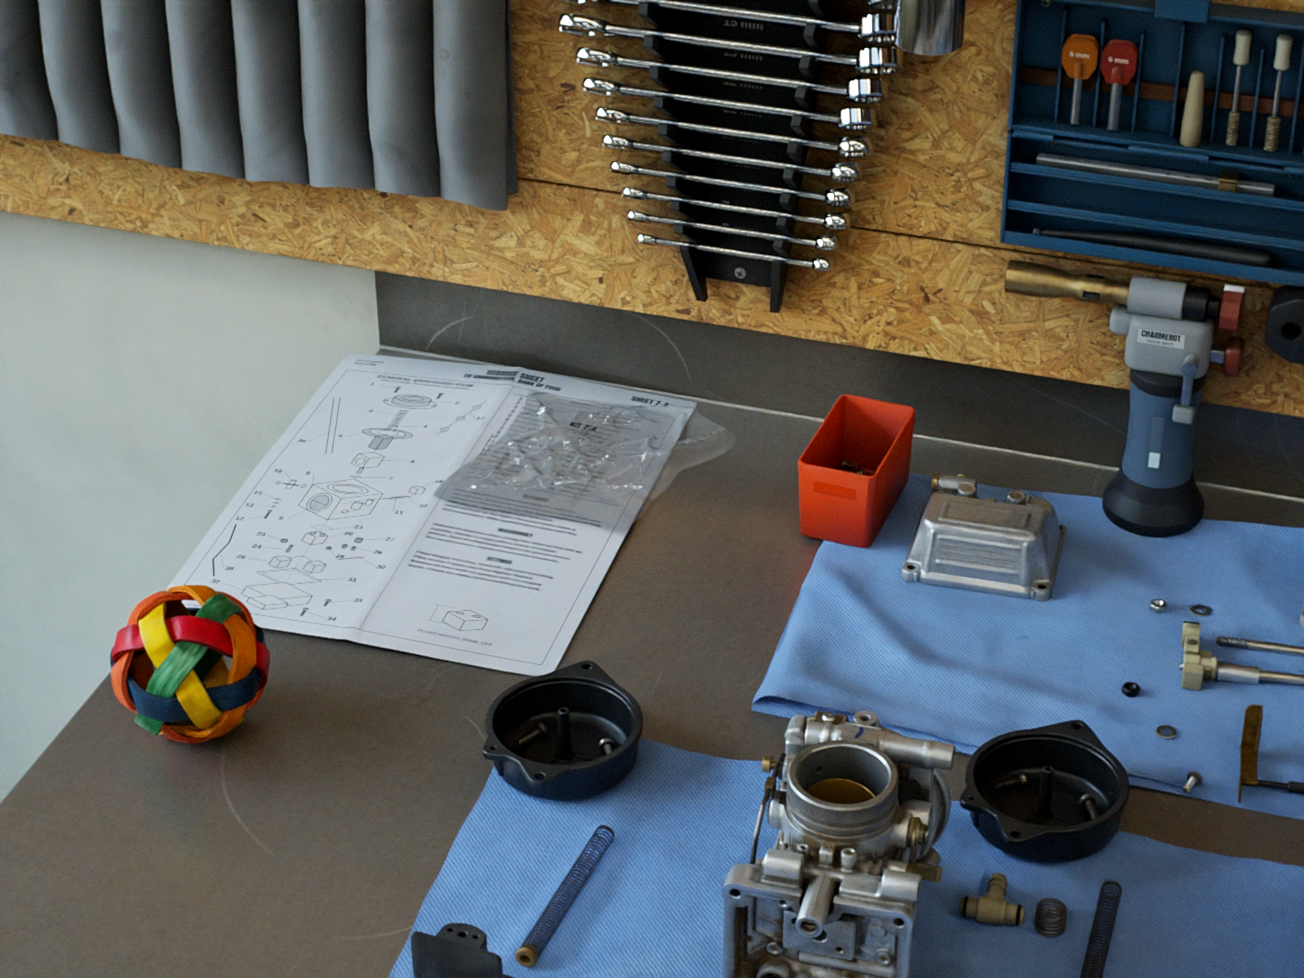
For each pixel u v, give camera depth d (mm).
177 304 1661
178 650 1244
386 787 1257
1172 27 1319
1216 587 1388
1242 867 1206
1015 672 1327
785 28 1385
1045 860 1202
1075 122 1353
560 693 1290
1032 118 1364
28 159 1593
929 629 1358
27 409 1747
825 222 1421
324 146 1480
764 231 1453
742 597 1385
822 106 1407
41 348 1715
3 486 1790
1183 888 1195
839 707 1297
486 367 1571
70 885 1201
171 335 1675
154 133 1517
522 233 1508
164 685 1244
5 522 1807
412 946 1082
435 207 1518
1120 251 1376
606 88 1410
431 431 1511
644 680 1326
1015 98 1354
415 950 1082
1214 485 1469
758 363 1523
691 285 1473
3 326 1716
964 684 1317
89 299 1681
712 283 1486
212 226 1575
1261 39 1308
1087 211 1372
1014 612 1368
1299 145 1331
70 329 1699
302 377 1660
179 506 1749
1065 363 1441
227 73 1489
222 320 1656
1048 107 1363
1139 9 1305
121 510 1767
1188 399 1379
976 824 1216
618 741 1280
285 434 1515
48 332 1706
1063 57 1336
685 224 1450
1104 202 1381
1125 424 1467
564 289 1519
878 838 1102
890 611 1370
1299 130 1327
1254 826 1230
